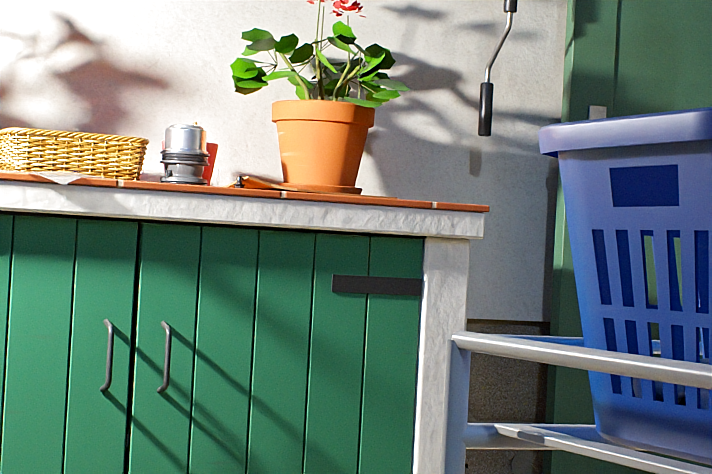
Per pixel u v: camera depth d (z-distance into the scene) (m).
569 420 3.531
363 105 3.144
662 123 1.201
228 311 2.830
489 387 3.618
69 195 2.701
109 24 3.286
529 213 3.642
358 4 3.298
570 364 1.247
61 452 2.723
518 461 3.654
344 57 3.475
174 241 2.793
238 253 2.836
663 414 1.257
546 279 3.659
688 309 1.215
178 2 3.338
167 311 2.789
